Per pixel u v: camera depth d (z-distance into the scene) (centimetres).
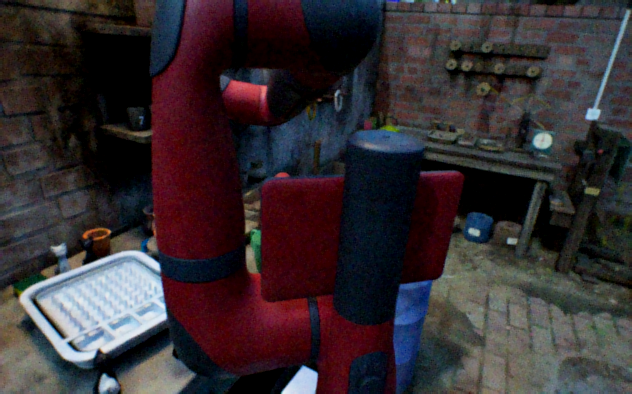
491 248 321.1
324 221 42.6
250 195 165.8
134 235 136.8
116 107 126.5
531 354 209.9
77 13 109.3
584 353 213.6
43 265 116.5
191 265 42.2
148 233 135.2
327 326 49.8
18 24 96.9
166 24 34.3
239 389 164.4
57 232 118.1
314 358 51.3
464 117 350.8
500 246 325.6
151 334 88.0
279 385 143.2
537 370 199.7
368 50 42.1
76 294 99.0
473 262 297.7
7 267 107.2
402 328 160.2
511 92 327.7
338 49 39.4
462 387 186.4
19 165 104.2
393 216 38.5
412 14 341.2
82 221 124.9
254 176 187.4
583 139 316.5
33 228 111.3
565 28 297.3
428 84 354.9
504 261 302.3
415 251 48.5
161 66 35.2
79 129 116.8
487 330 225.9
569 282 280.3
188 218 40.2
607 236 332.5
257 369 49.3
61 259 108.5
